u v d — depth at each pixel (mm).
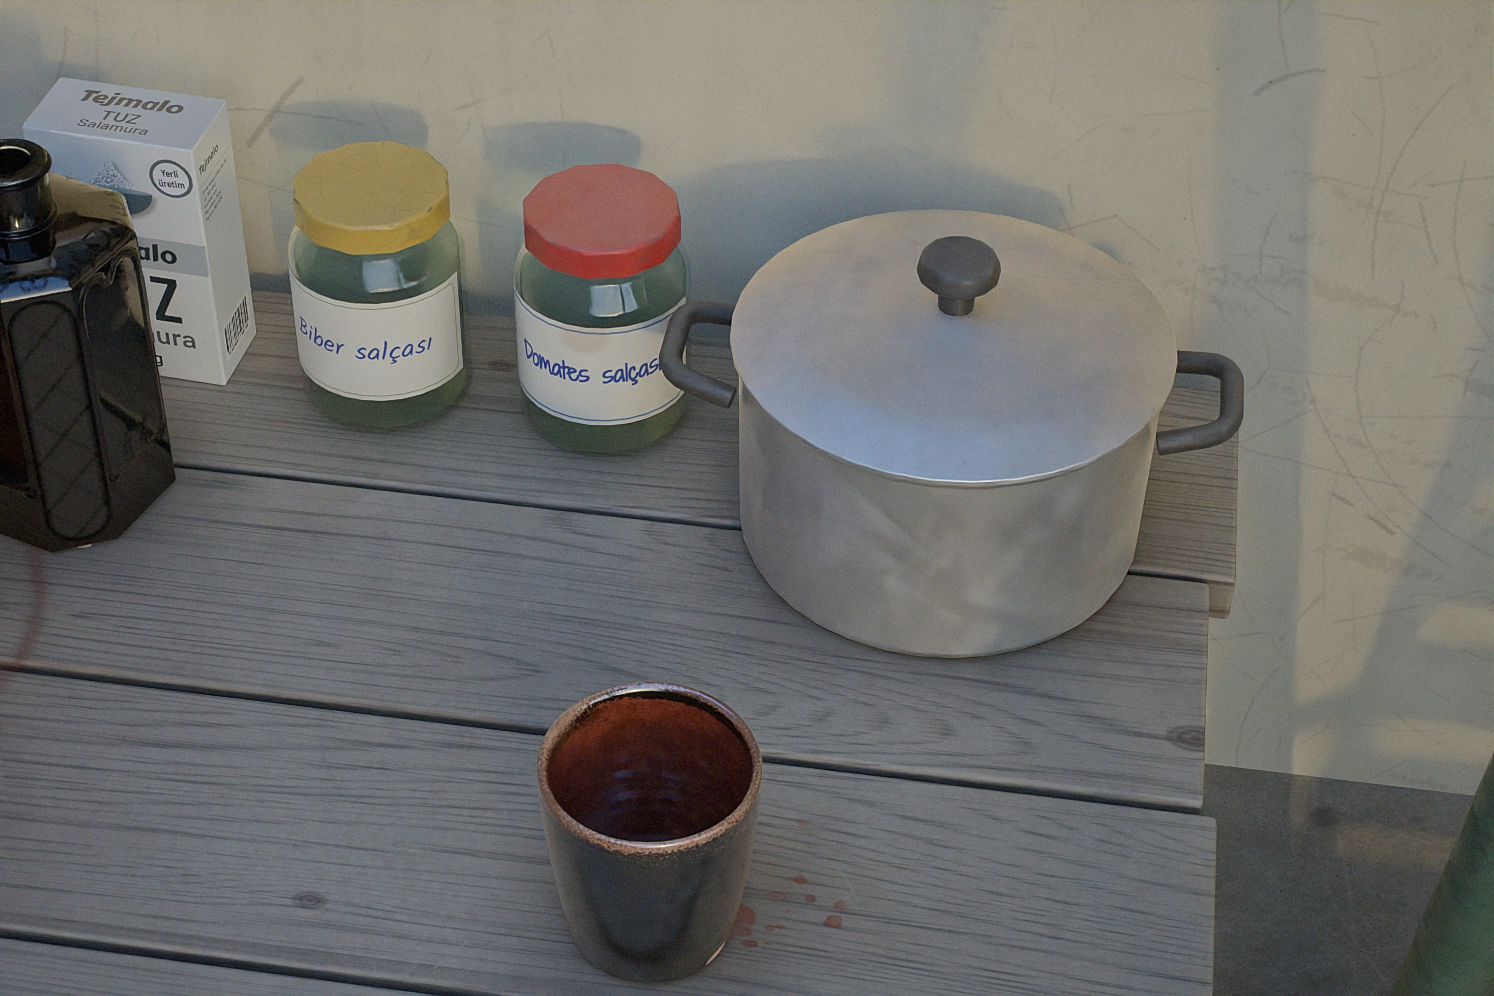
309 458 1290
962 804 1126
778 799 1126
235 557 1234
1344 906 1605
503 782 1131
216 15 1314
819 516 1158
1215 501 1277
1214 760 1542
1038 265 1207
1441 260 1300
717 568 1234
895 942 1069
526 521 1257
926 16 1255
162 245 1279
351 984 1048
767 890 1088
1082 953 1066
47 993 1042
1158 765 1144
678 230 1242
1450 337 1328
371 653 1188
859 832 1113
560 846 1003
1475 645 1456
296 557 1235
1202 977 1058
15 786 1125
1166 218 1308
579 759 1045
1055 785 1135
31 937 1068
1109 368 1155
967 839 1111
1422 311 1321
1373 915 1606
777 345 1166
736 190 1335
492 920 1074
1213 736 1530
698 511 1265
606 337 1240
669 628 1203
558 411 1275
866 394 1137
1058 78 1266
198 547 1239
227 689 1172
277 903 1079
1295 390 1363
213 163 1267
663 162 1331
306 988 1046
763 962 1060
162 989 1044
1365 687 1488
